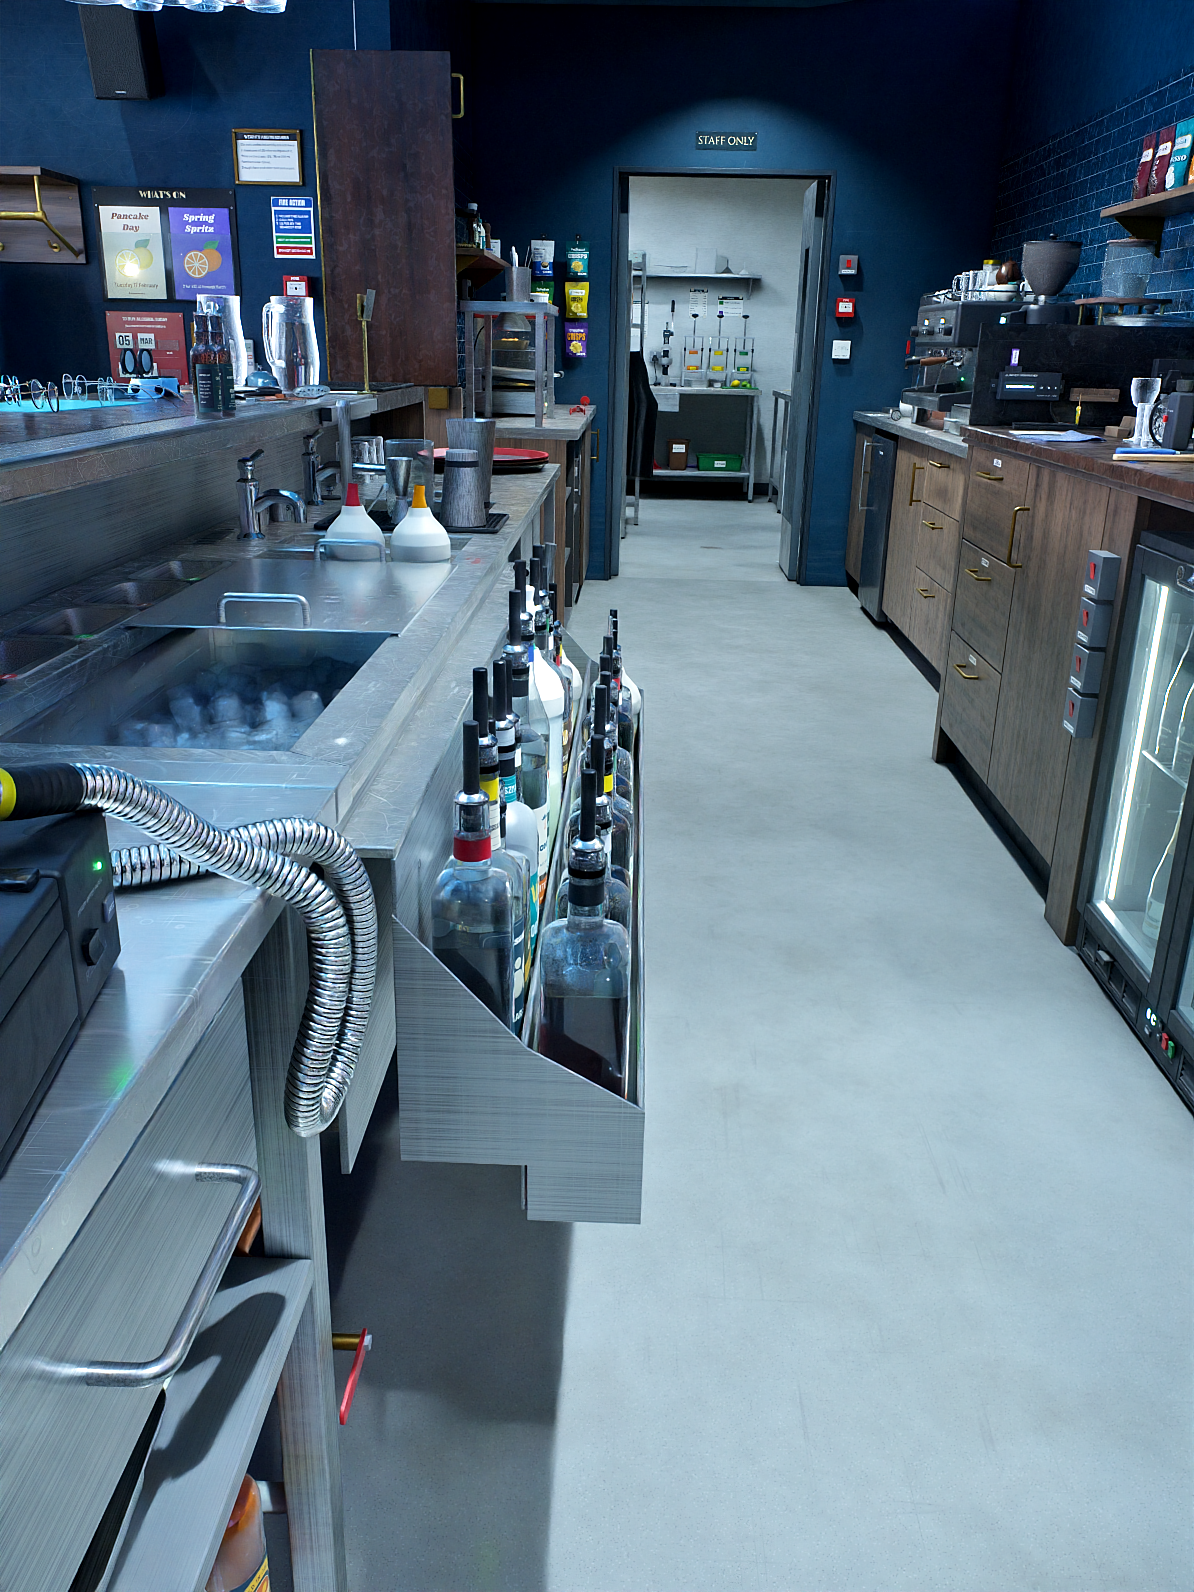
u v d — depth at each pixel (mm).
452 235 4313
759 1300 1716
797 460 6805
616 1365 1602
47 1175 508
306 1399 1041
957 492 4474
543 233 6343
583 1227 1850
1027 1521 1400
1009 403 3643
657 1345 1635
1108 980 2536
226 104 4276
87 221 4416
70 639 1387
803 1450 1484
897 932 2811
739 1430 1509
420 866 1075
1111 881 2635
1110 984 2531
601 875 1022
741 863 3168
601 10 6005
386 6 4160
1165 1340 1662
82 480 1379
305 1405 1044
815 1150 2040
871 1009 2480
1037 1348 1644
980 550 3535
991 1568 1345
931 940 2776
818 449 6653
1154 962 2290
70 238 4420
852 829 3409
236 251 4428
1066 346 3586
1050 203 5385
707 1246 1817
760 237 10437
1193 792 2154
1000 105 6080
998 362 3607
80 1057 591
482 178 6271
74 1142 529
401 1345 1626
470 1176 1958
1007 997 2538
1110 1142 2077
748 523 9300
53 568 1645
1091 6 4976
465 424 2276
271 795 935
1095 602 2567
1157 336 3568
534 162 6238
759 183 10301
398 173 4248
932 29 5983
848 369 6512
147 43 4063
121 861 760
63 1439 516
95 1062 587
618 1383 1574
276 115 4281
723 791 3679
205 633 1697
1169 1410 1551
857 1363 1613
